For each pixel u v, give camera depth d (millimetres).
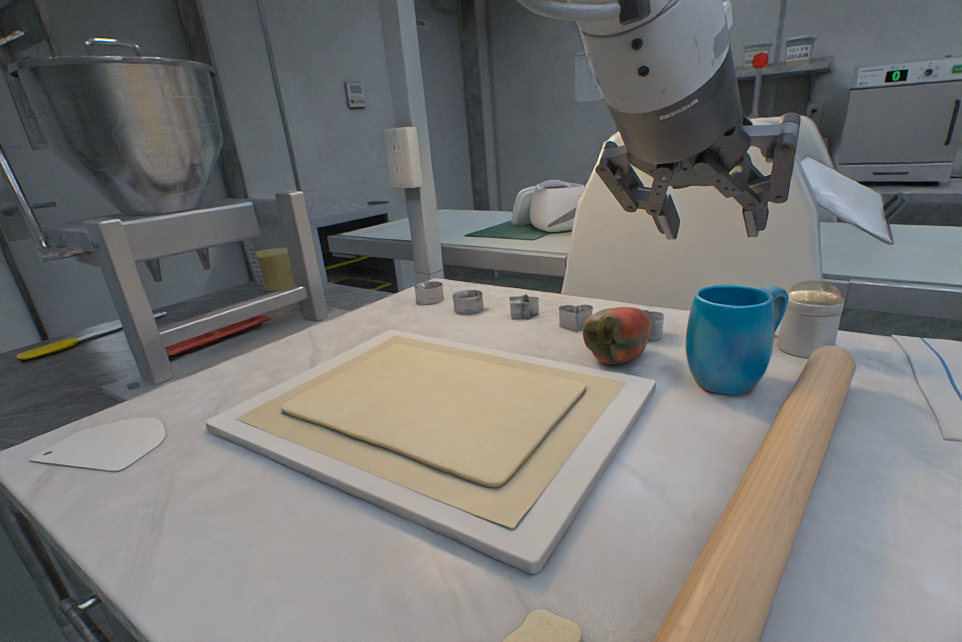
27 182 1790
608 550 364
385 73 2895
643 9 230
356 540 389
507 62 3603
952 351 619
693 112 286
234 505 436
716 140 307
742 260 826
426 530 394
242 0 2182
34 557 1022
